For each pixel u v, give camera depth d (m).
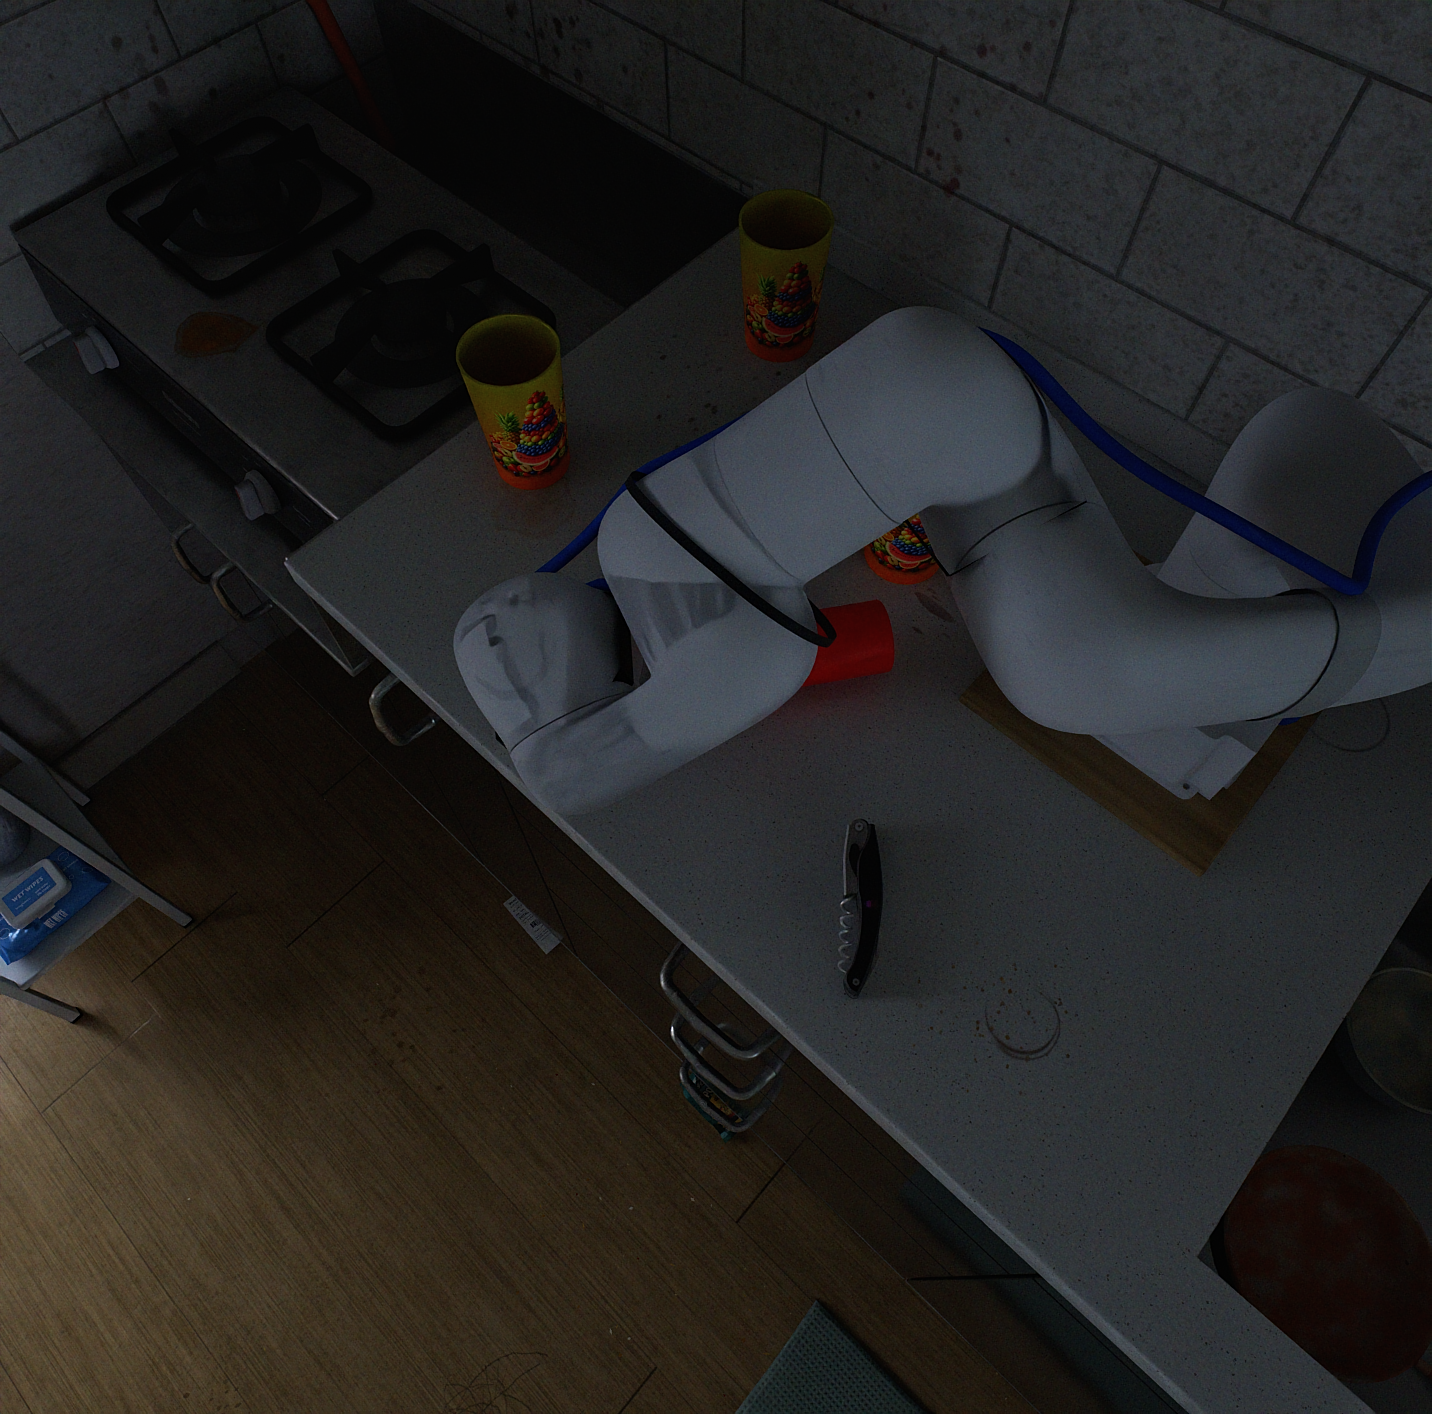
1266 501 0.559
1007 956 0.702
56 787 1.553
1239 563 0.606
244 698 1.807
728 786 0.765
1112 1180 0.635
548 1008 1.546
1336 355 0.748
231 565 1.190
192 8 1.147
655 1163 1.442
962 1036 0.677
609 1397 1.312
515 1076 1.500
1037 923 0.712
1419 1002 0.854
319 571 0.863
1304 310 0.743
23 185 1.127
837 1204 1.255
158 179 1.166
